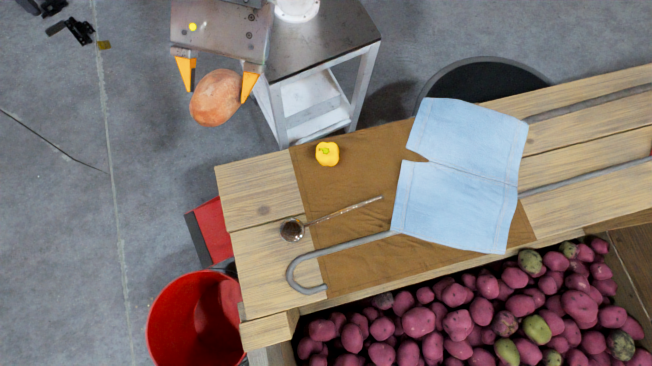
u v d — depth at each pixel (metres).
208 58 1.631
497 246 0.657
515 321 1.078
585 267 1.195
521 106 0.744
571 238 1.228
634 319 1.133
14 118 1.527
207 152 1.504
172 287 1.033
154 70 1.606
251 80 0.473
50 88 1.568
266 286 0.631
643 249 1.095
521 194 0.678
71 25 1.643
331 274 0.638
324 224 0.663
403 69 1.641
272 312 0.619
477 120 0.721
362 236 0.659
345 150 0.705
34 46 1.625
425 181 0.682
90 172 1.470
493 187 0.682
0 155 1.477
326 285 0.624
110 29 1.660
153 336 0.995
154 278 1.358
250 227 0.674
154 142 1.511
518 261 1.176
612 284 1.168
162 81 1.592
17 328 1.297
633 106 0.751
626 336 1.078
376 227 0.664
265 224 0.662
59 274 1.355
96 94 1.570
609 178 0.704
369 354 1.068
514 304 1.107
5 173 1.457
